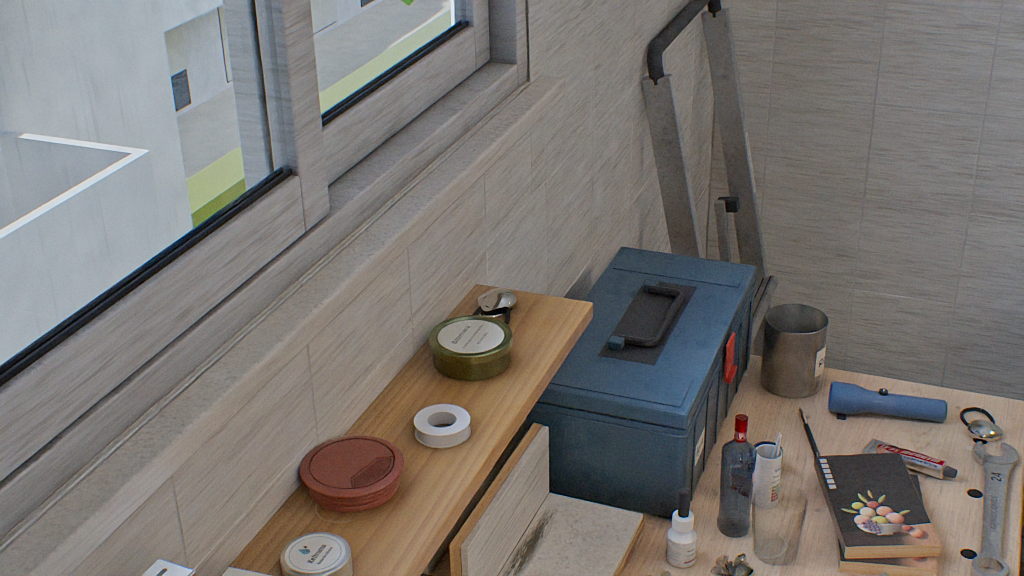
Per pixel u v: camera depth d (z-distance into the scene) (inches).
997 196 95.47
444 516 41.85
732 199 95.82
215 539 38.95
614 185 76.19
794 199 101.52
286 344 38.47
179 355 35.92
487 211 56.76
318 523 41.67
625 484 59.55
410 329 50.73
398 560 39.93
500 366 49.65
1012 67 91.06
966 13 90.60
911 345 103.32
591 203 72.14
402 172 48.08
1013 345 100.13
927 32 92.16
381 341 48.21
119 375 33.63
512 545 56.38
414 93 51.12
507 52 57.96
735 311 65.06
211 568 38.98
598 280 68.39
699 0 86.39
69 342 31.69
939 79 93.29
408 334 50.52
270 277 40.02
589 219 72.24
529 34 58.54
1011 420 66.26
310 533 39.73
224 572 36.32
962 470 62.48
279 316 39.67
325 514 42.08
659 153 79.82
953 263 99.00
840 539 56.67
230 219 38.11
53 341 31.40
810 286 104.32
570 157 67.12
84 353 32.13
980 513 59.46
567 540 57.14
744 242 97.75
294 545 39.20
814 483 61.80
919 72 93.60
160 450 33.30
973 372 102.36
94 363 32.57
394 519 41.77
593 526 57.99
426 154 49.92
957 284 99.68
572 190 68.33
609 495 60.19
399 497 42.82
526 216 61.85
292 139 40.58
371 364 47.67
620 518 58.46
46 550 29.75
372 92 48.27
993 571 55.84
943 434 65.26
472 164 50.65
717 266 69.42
